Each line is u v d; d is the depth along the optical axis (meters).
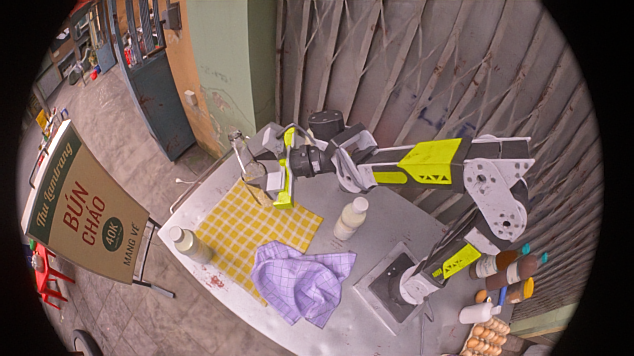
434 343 0.379
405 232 0.564
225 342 0.879
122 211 0.688
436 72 0.411
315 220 0.557
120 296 0.829
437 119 0.527
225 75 0.720
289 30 0.576
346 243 0.532
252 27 0.504
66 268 0.649
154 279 0.989
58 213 0.244
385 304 0.424
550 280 0.374
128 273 0.687
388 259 0.502
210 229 0.507
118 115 1.746
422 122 0.568
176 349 0.764
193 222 0.510
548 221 0.353
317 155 0.373
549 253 0.366
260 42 0.580
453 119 0.470
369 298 0.444
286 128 0.333
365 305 0.447
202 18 0.523
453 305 0.443
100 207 0.526
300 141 0.701
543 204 0.345
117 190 0.647
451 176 0.178
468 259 0.204
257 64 0.644
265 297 0.428
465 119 0.462
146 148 1.519
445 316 0.425
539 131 0.274
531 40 0.127
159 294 0.943
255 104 0.781
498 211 0.145
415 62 0.446
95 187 0.490
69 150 0.302
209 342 0.856
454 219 0.734
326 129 0.327
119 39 0.477
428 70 0.439
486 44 0.265
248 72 0.642
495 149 0.149
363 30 0.458
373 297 0.446
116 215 0.641
